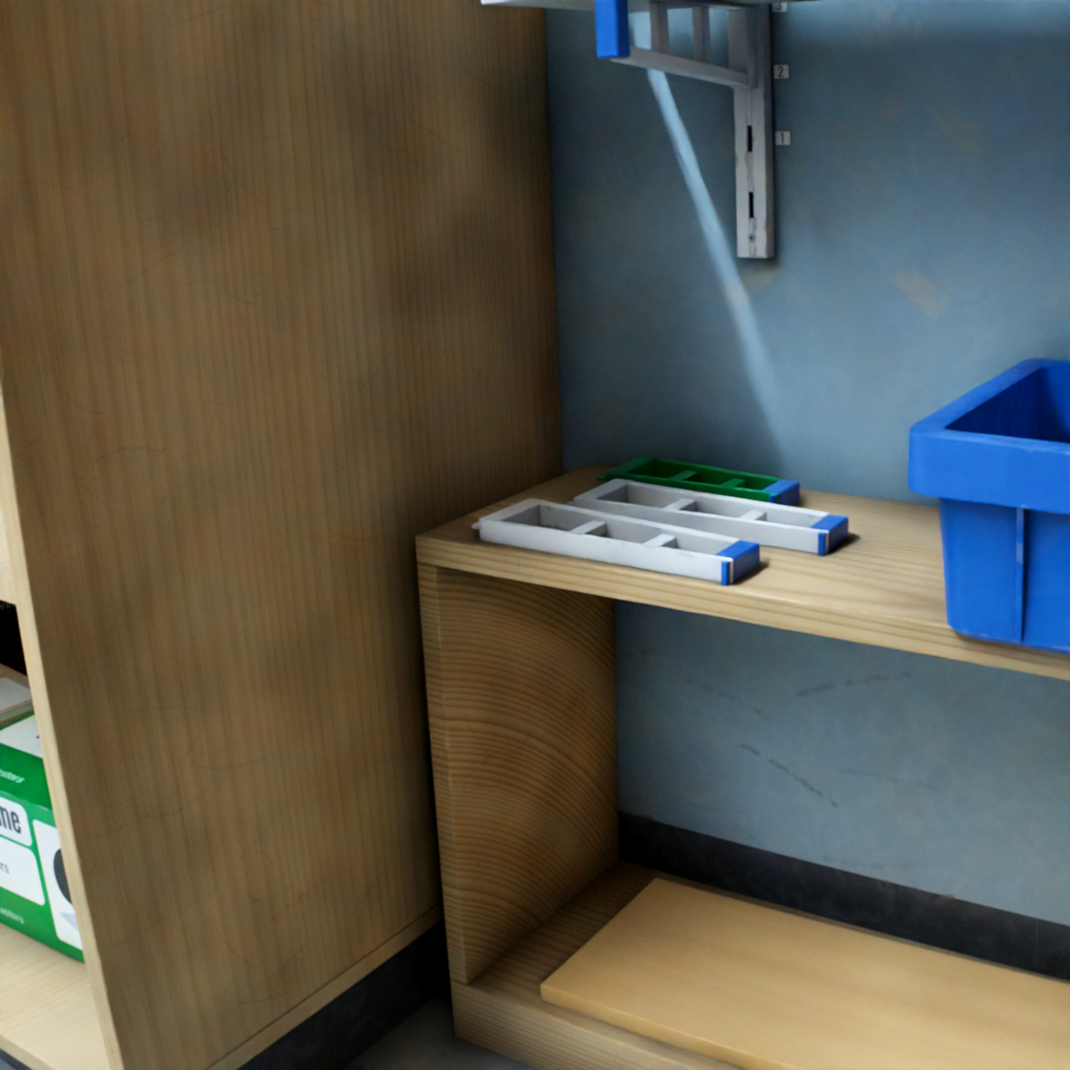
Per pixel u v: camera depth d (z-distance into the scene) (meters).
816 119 0.980
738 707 1.161
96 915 0.822
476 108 1.027
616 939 1.123
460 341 1.052
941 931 1.102
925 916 1.108
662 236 1.081
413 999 1.152
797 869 1.170
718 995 1.039
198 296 0.828
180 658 0.858
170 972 0.881
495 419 1.104
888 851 1.113
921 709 1.062
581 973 1.078
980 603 0.739
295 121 0.873
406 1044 1.113
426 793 1.095
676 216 1.069
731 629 1.145
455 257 1.033
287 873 0.968
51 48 0.708
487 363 1.085
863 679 1.085
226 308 0.849
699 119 1.034
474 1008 1.097
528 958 1.129
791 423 1.062
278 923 0.967
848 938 1.102
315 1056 1.051
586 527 0.950
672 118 1.047
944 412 0.759
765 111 0.987
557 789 1.169
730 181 1.034
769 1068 0.960
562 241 1.136
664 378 1.117
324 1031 1.057
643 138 1.066
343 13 0.893
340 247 0.927
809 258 1.015
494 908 1.113
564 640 1.146
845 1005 1.014
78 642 0.788
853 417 1.030
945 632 0.774
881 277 0.986
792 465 1.071
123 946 0.844
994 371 0.956
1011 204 0.914
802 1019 1.001
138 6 0.752
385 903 1.069
